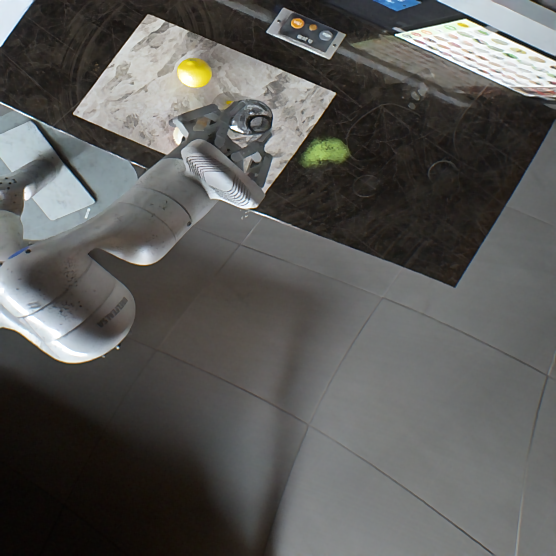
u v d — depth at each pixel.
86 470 1.307
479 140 0.774
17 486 1.304
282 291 1.394
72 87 0.789
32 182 0.946
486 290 1.394
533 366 1.360
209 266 1.409
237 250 1.419
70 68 0.794
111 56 0.798
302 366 1.353
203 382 1.343
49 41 0.801
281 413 1.331
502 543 1.300
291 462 1.313
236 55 0.797
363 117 0.782
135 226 0.313
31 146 1.173
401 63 0.797
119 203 0.342
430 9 0.630
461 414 1.337
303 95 0.786
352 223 0.750
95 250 1.417
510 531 1.304
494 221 0.749
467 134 0.776
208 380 1.344
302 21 0.784
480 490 1.313
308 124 0.778
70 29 0.805
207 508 1.297
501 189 0.759
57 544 1.287
